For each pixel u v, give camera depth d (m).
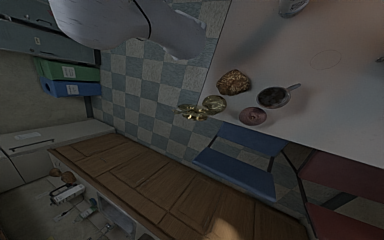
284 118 0.439
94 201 1.313
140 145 2.090
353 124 0.367
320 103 0.383
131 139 2.212
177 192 1.297
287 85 0.403
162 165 1.634
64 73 1.618
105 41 0.249
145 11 0.277
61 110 2.072
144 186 1.295
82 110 2.330
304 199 0.630
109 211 1.343
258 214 1.229
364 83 0.330
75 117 2.291
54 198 1.156
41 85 1.752
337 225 0.498
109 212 1.334
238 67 0.447
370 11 0.289
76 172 1.293
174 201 1.199
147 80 1.586
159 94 1.579
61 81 1.644
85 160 1.479
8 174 1.376
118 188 1.222
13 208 1.317
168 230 0.968
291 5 0.297
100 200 1.251
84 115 2.401
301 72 0.378
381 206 0.796
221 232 1.027
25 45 1.236
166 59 1.366
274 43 0.382
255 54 0.412
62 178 1.311
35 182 1.613
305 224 1.225
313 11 0.326
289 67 0.386
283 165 1.204
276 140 0.721
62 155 1.510
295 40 0.360
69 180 1.309
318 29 0.333
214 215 1.142
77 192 1.285
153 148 2.020
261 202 1.452
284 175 1.233
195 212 1.142
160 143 1.900
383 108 0.331
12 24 1.128
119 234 1.260
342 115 0.370
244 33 0.406
